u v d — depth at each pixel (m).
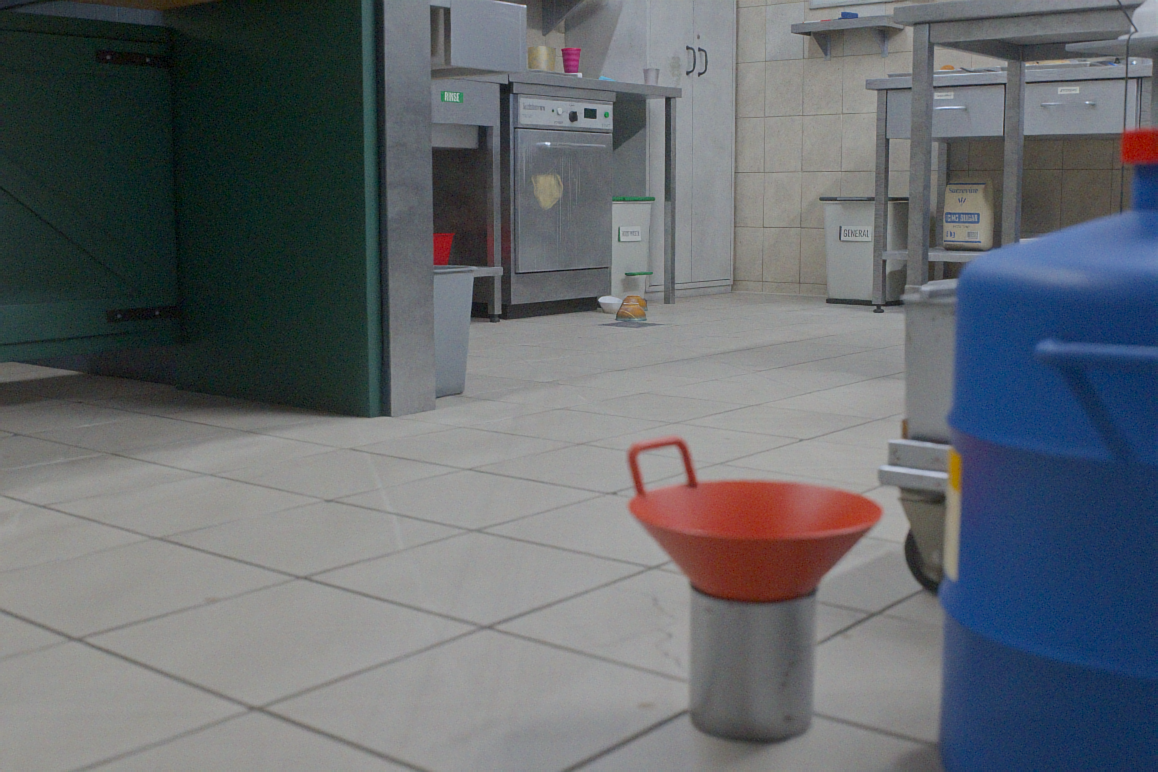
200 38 3.019
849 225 5.679
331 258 2.817
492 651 1.357
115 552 1.735
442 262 4.915
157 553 1.730
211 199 3.054
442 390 3.082
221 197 3.030
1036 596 0.921
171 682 1.268
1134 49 2.743
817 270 6.203
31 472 2.244
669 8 5.868
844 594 1.551
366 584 1.594
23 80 2.818
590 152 5.235
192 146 3.078
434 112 4.573
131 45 3.000
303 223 2.861
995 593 0.954
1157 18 2.636
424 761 1.090
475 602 1.523
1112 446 0.873
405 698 1.229
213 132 3.024
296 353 2.921
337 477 2.206
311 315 2.876
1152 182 0.959
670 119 5.656
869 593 1.554
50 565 1.672
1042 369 0.903
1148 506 0.865
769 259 6.356
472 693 1.241
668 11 5.864
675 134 5.683
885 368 3.597
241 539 1.803
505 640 1.391
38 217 2.873
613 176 5.949
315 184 2.824
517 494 2.078
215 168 3.033
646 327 4.738
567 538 1.809
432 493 2.085
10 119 2.804
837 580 1.607
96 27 2.938
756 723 1.123
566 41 6.033
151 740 1.131
